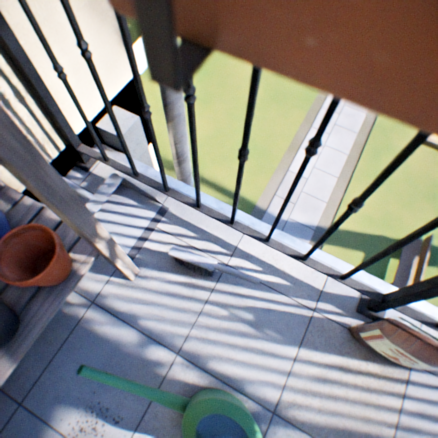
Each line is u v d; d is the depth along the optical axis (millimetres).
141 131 1144
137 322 882
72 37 857
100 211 1027
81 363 834
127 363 837
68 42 853
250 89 455
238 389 817
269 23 165
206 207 943
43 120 897
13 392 801
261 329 883
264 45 179
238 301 915
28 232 653
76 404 793
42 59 807
